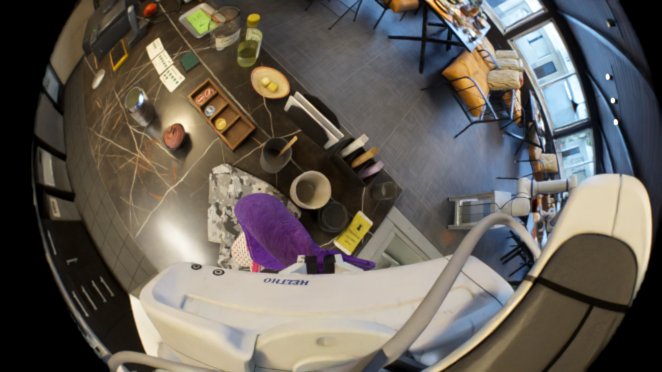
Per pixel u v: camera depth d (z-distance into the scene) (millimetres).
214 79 454
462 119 2449
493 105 3123
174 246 340
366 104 1802
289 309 75
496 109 3161
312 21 1744
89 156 557
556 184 1119
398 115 1939
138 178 317
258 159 481
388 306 80
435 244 1870
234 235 410
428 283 94
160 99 371
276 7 1600
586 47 915
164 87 379
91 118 203
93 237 455
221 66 467
